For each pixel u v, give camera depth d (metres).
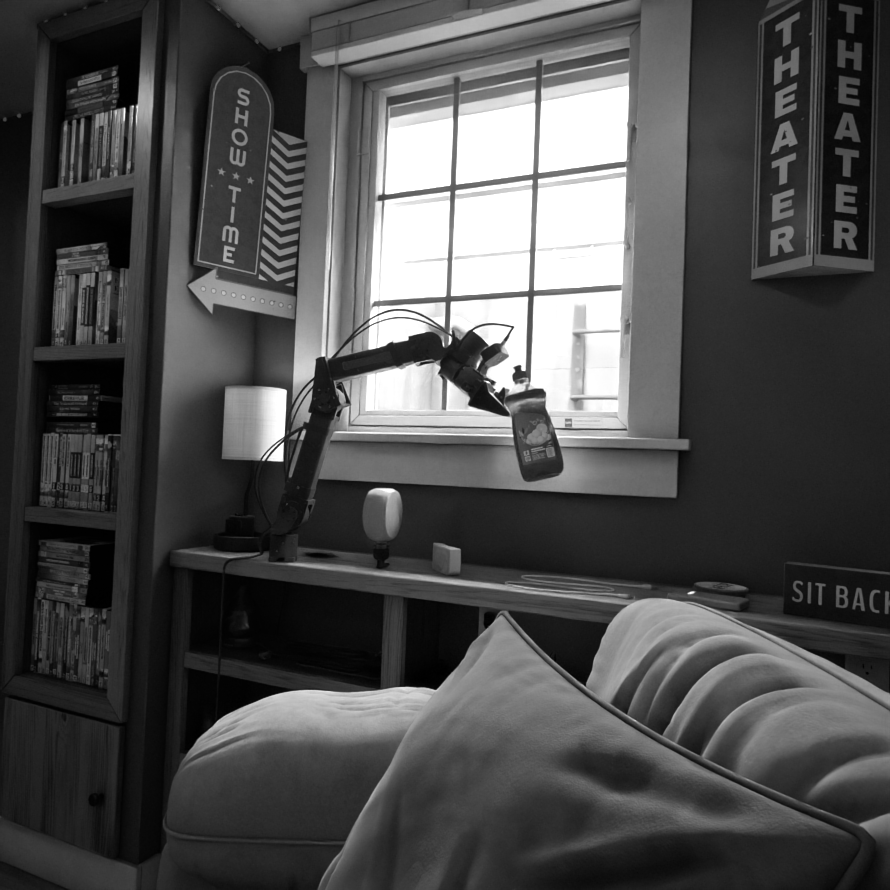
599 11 1.557
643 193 1.469
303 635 1.800
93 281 1.746
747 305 1.395
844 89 1.299
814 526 1.330
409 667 1.460
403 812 0.571
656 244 1.454
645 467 1.445
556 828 0.435
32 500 1.785
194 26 1.675
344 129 1.847
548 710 0.538
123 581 1.611
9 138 2.374
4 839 1.751
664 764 0.437
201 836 0.901
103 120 1.753
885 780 0.380
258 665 1.547
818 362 1.338
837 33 1.298
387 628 1.412
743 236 1.403
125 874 1.579
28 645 1.785
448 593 1.342
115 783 1.593
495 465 1.581
